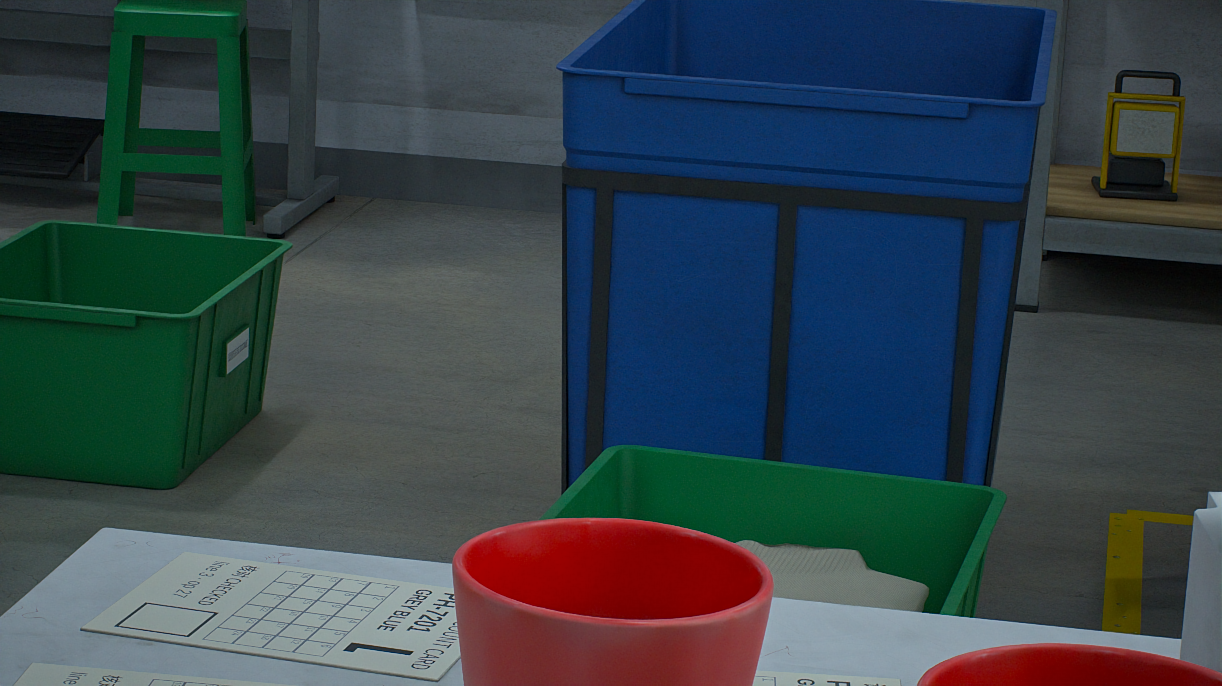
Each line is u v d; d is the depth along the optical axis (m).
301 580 1.272
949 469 3.817
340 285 5.704
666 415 3.864
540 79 6.384
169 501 4.359
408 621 1.229
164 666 1.170
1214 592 1.089
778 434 3.841
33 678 1.146
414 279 5.782
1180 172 6.196
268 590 1.258
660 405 3.861
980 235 3.729
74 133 6.338
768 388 3.832
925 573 3.597
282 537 4.226
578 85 3.760
